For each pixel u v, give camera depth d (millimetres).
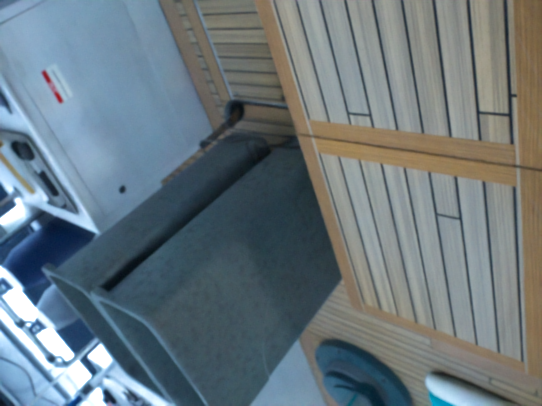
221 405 1393
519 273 1018
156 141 2003
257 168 1619
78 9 1687
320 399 3318
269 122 1932
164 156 2044
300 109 1107
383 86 938
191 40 1912
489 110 839
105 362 2622
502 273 1046
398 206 1110
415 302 1288
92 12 1722
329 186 1210
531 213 912
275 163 1597
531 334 1104
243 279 1390
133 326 1461
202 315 1307
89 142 1807
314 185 1241
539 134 811
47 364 3452
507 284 1056
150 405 2377
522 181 883
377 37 882
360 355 2568
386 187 1096
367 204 1168
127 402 2502
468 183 957
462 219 1021
